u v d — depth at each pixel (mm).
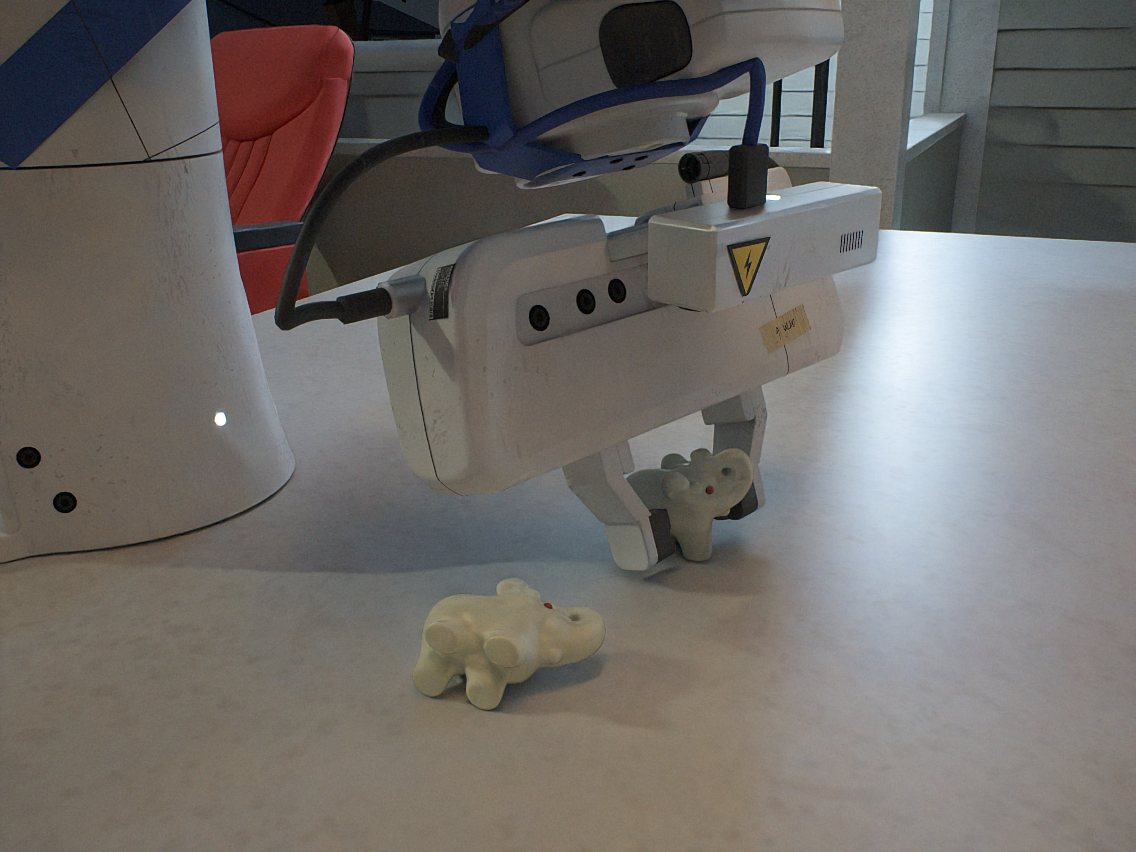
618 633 332
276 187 2015
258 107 2090
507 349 309
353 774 268
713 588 360
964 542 391
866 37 1802
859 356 636
